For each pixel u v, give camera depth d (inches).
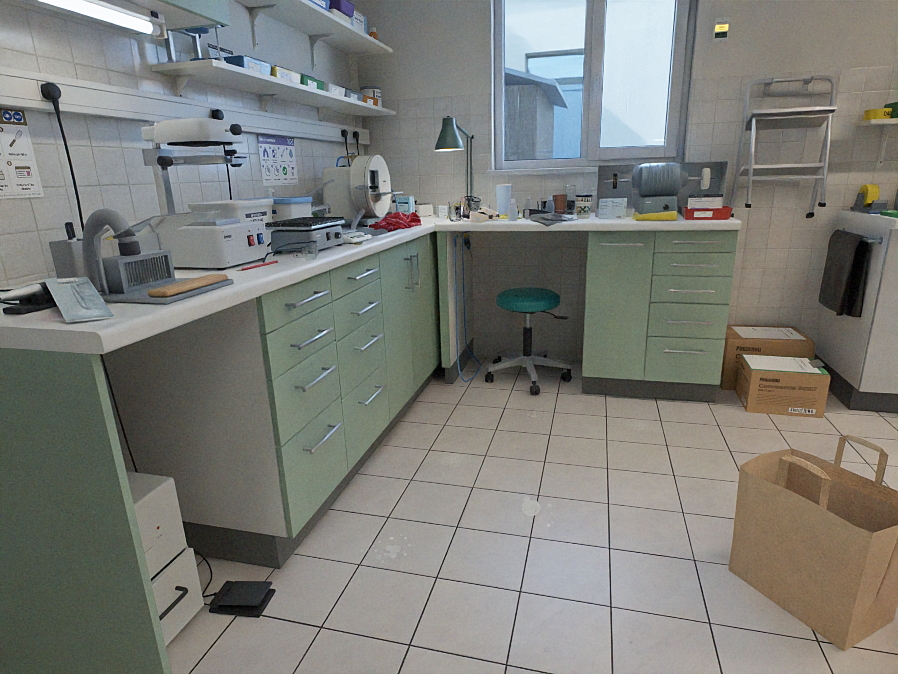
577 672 50.44
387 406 90.41
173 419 62.41
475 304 135.76
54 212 57.52
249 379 57.98
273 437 59.47
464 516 73.95
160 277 49.43
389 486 81.67
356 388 78.05
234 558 66.37
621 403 108.05
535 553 66.35
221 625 57.06
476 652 52.88
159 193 62.27
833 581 51.27
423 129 126.81
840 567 50.45
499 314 134.88
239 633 55.98
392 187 132.69
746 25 105.53
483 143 124.22
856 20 101.01
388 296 88.51
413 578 62.86
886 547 49.22
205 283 47.31
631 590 60.05
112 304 43.67
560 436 95.38
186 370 59.85
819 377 97.26
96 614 44.38
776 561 56.48
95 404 37.60
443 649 53.33
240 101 86.15
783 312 118.10
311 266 61.77
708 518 71.92
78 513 41.36
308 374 64.56
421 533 70.72
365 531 71.47
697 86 110.27
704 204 101.35
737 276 118.43
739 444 90.75
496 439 95.04
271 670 51.64
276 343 57.70
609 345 106.65
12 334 37.74
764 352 109.04
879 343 95.42
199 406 60.84
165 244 59.44
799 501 53.42
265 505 62.53
